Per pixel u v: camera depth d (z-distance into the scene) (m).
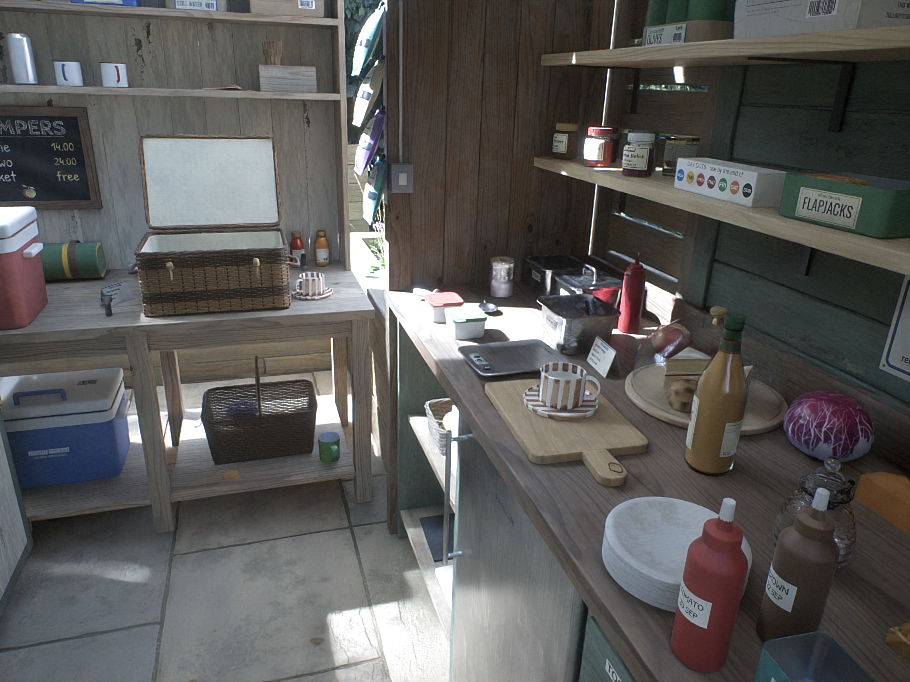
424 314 1.797
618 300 1.771
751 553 0.819
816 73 1.276
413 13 1.756
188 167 2.305
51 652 1.801
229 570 2.123
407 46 1.761
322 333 2.221
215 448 2.398
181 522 2.345
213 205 2.334
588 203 2.083
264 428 2.415
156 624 1.911
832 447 1.078
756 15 1.127
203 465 2.433
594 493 1.022
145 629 1.887
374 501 2.497
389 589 2.066
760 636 0.753
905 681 0.709
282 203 2.652
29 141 2.317
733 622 0.693
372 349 2.823
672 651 0.737
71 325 1.972
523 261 2.111
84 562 2.137
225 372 3.463
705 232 1.608
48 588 2.025
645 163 1.526
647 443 1.142
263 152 2.375
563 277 1.805
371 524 2.374
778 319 1.419
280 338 2.184
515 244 2.081
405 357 2.050
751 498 1.022
